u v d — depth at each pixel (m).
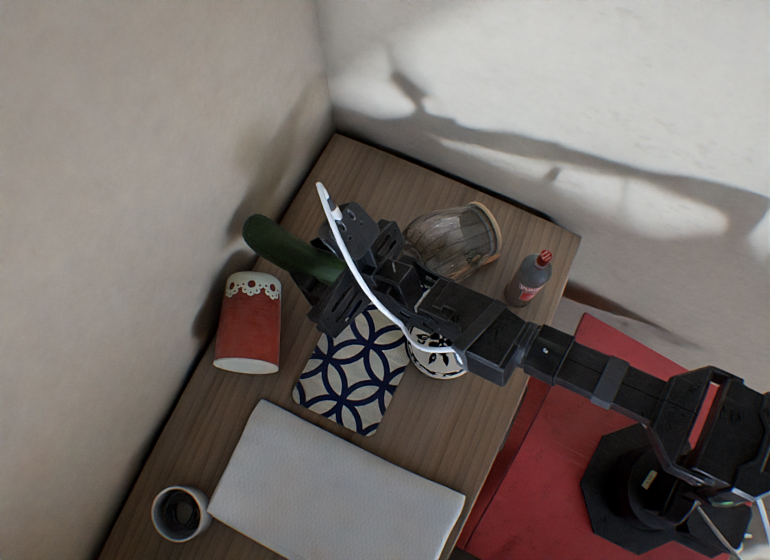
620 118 0.561
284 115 0.687
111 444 0.602
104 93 0.374
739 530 0.688
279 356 0.735
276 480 0.674
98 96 0.370
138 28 0.375
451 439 0.693
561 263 0.772
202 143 0.538
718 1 0.372
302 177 0.843
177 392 0.731
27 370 0.411
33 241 0.367
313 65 0.698
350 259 0.498
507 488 0.781
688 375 0.436
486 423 0.698
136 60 0.390
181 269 0.609
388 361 0.726
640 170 0.619
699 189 0.590
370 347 0.733
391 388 0.714
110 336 0.520
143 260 0.526
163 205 0.520
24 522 0.469
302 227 0.799
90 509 0.602
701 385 0.428
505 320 0.513
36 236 0.368
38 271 0.384
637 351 0.846
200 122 0.518
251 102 0.594
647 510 0.679
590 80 0.535
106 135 0.398
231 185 0.638
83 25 0.322
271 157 0.708
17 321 0.380
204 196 0.589
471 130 0.720
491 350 0.496
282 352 0.737
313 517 0.656
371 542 0.644
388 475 0.657
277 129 0.687
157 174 0.488
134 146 0.438
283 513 0.657
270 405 0.703
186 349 0.706
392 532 0.648
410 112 0.747
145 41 0.389
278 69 0.616
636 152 0.595
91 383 0.516
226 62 0.510
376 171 0.828
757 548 1.345
